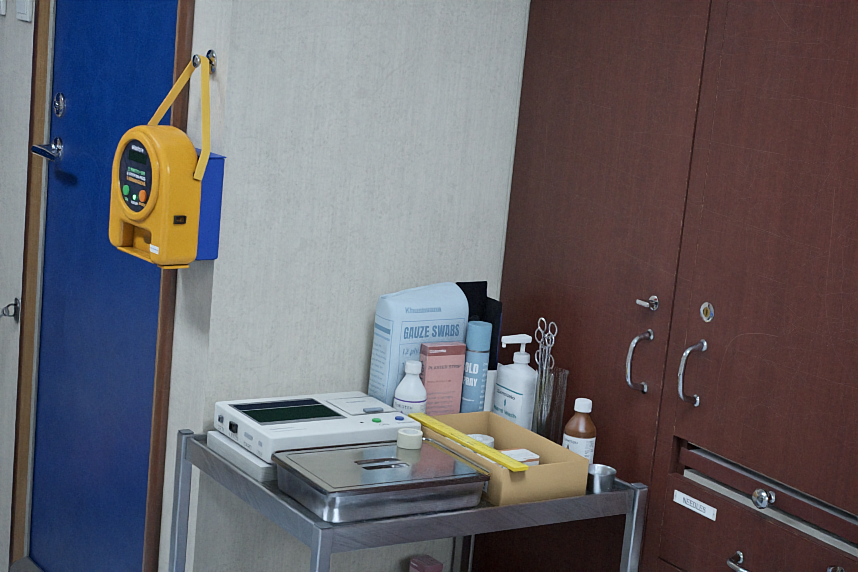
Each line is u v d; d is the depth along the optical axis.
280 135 2.965
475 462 2.812
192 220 2.865
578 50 3.064
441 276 3.221
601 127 3.016
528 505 2.761
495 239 3.272
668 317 2.879
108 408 3.399
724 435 2.772
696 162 2.812
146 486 3.251
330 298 3.095
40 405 3.727
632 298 2.958
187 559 3.079
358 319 3.139
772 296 2.670
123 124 3.292
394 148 3.100
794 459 2.640
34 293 3.697
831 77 2.552
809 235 2.599
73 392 3.558
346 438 2.851
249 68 2.904
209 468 2.870
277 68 2.933
